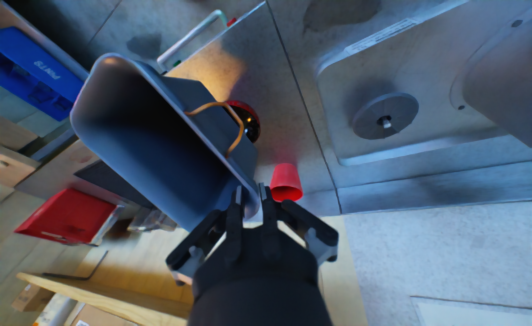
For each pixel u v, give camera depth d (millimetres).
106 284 919
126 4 970
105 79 149
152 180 212
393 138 397
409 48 261
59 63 1012
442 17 230
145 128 235
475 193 418
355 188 572
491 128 346
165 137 253
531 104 206
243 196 195
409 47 260
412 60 273
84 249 1240
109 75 147
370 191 542
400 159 456
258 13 255
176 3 940
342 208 551
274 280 72
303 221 134
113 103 177
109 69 143
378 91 317
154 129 246
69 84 1034
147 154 219
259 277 73
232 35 281
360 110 315
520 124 221
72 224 860
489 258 353
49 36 1156
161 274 772
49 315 689
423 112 339
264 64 310
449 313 331
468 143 391
